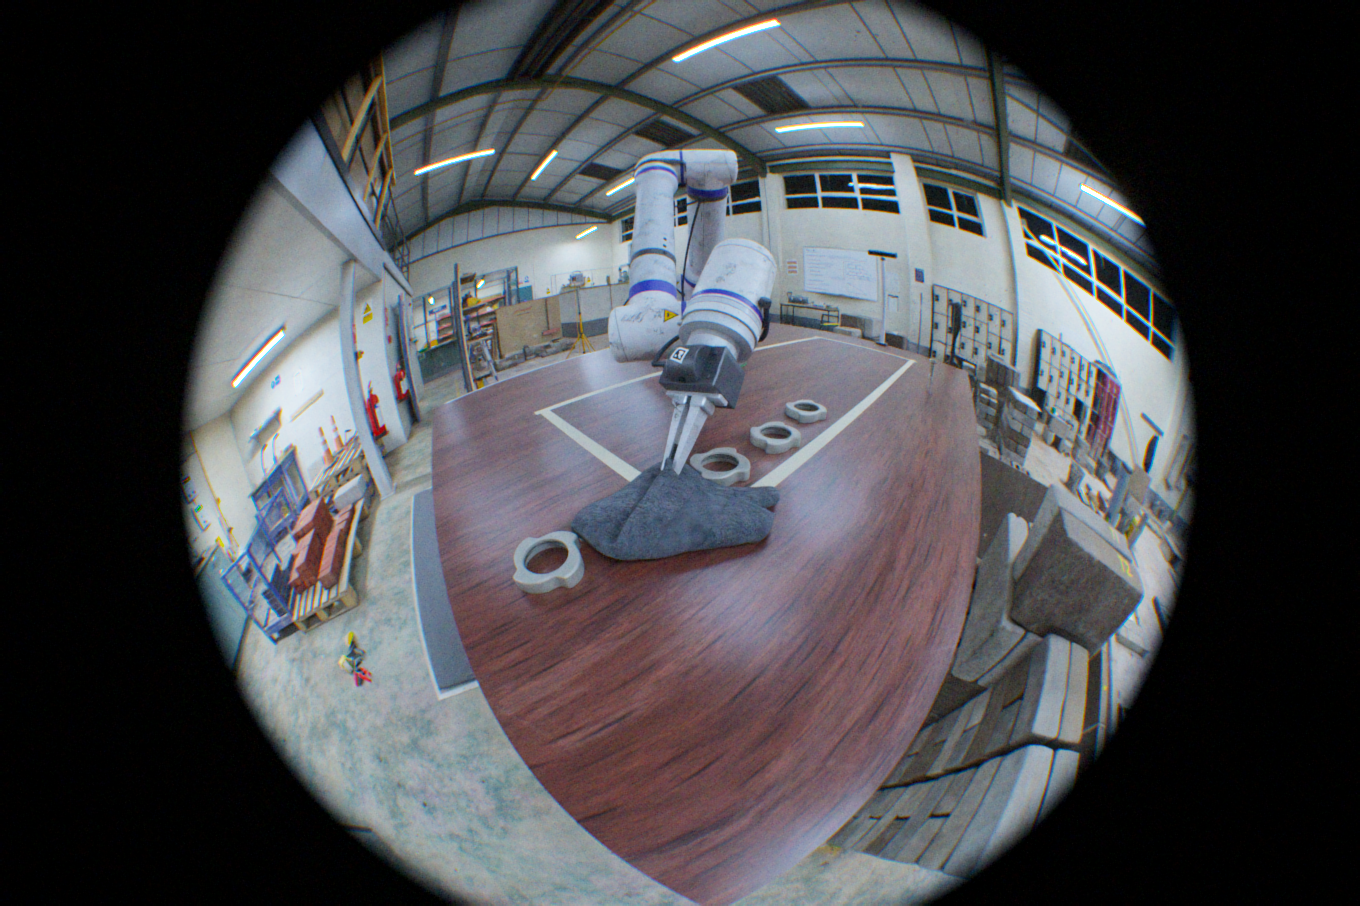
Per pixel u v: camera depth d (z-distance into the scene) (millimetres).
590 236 9904
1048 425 1989
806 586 252
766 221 5869
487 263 7730
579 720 149
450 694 626
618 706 164
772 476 405
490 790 292
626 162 5707
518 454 492
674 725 151
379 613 817
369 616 761
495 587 253
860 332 2912
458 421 675
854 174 3791
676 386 362
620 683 181
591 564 289
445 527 324
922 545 267
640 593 259
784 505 353
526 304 6236
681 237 8117
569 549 283
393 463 2324
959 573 218
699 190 640
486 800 234
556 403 702
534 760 107
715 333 353
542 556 295
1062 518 181
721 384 340
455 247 6495
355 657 456
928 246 3389
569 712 154
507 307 5934
